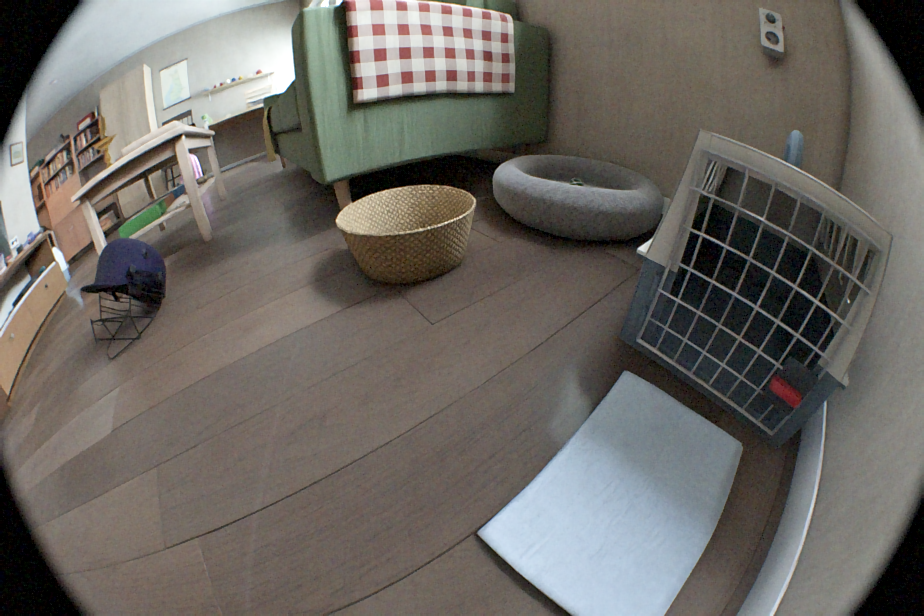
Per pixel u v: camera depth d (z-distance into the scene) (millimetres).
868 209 154
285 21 2532
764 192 418
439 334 435
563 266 570
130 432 251
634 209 574
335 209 911
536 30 741
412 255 487
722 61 423
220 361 391
